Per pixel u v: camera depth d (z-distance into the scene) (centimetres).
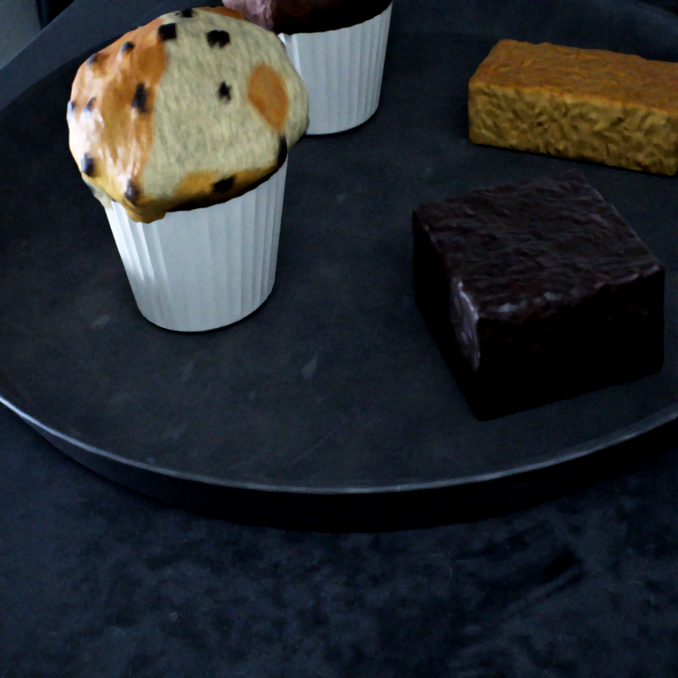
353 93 45.2
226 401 33.0
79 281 38.8
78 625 27.3
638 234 38.3
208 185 32.3
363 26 43.8
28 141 46.0
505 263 31.7
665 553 27.5
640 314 31.3
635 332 31.5
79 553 29.2
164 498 29.8
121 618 27.3
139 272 35.1
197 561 28.7
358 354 34.3
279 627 26.8
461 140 44.8
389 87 49.3
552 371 31.2
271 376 33.7
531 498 28.5
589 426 30.8
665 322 34.3
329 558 28.4
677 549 27.6
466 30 53.6
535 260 31.7
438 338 34.0
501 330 30.3
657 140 40.9
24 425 33.6
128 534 29.6
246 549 28.9
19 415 30.8
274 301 36.9
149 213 32.9
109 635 26.9
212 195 32.7
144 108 32.1
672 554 27.5
